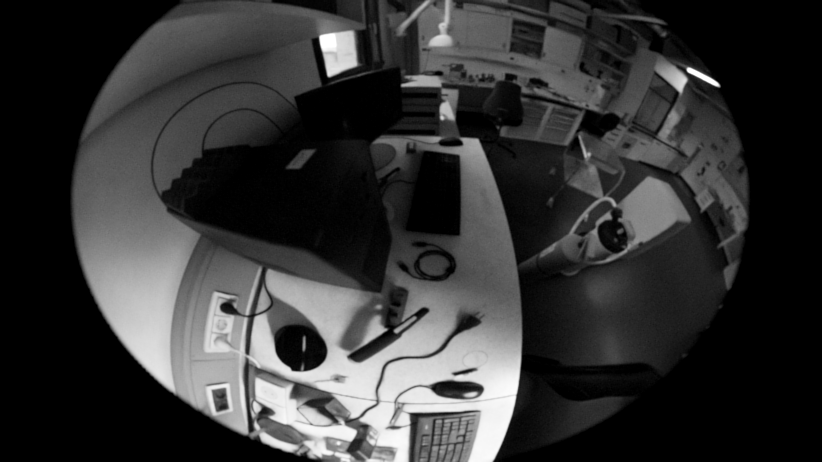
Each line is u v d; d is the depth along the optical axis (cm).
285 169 20.6
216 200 17.4
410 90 86.5
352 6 24.7
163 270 16.7
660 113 139.0
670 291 66.7
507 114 169.9
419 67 232.3
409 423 14.0
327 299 40.9
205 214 15.8
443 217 56.5
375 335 34.6
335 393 21.1
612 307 85.4
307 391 19.9
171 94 14.3
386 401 20.4
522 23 137.7
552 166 214.2
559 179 196.4
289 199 17.2
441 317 37.8
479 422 12.1
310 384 21.9
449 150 83.8
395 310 38.2
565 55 152.4
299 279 44.3
